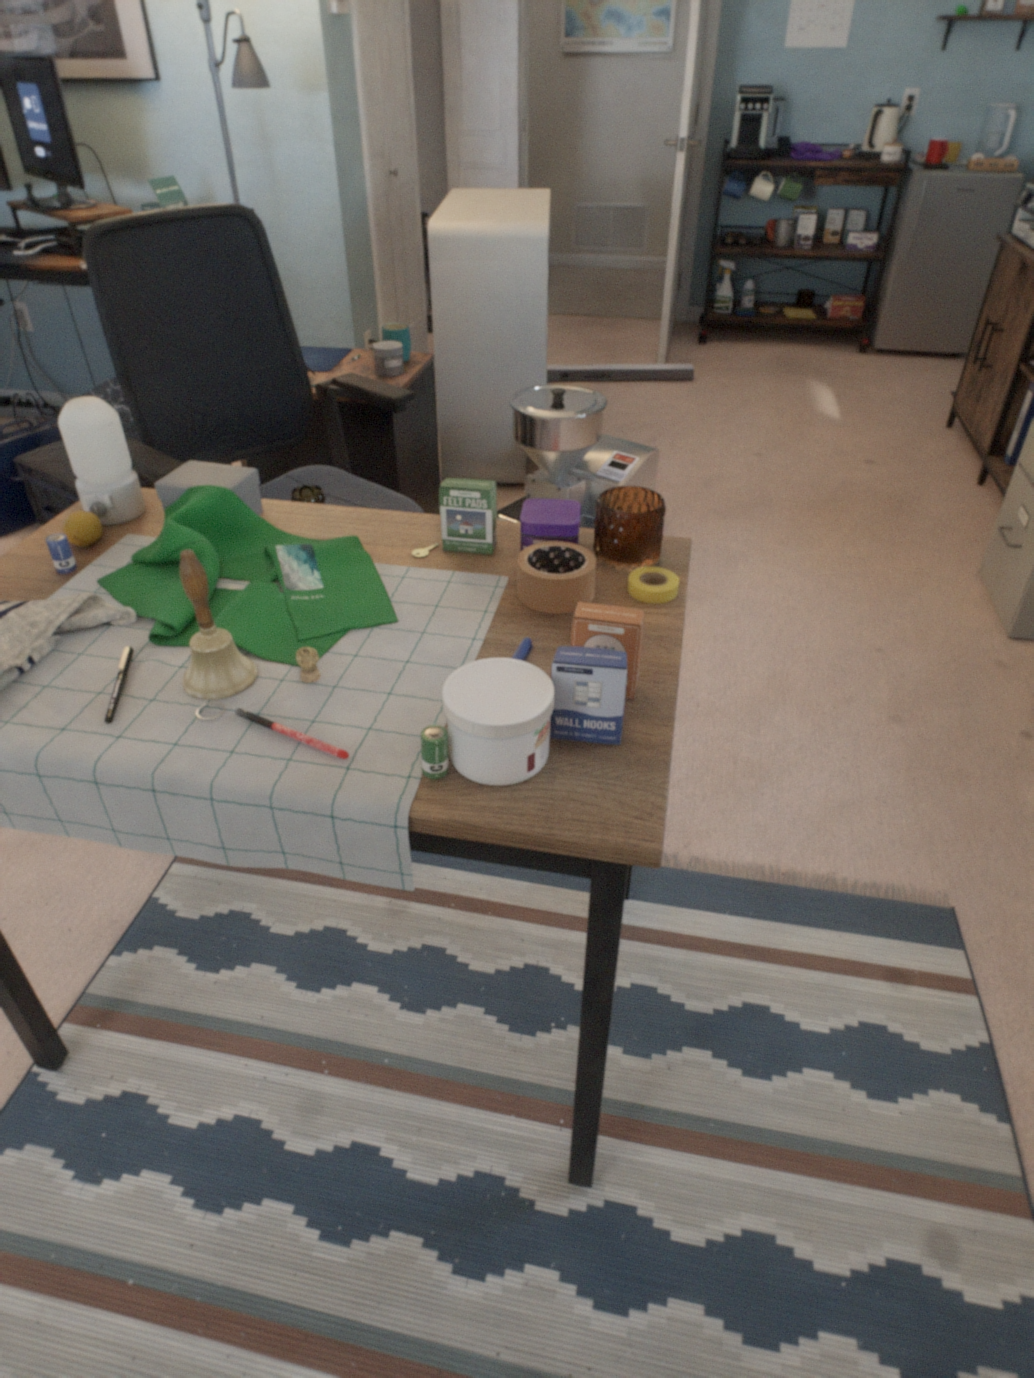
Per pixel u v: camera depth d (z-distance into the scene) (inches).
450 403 118.18
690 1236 47.02
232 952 61.73
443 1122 52.00
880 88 168.72
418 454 100.45
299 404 80.39
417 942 62.38
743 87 161.09
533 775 33.31
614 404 154.98
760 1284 45.20
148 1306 44.47
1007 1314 44.09
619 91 223.24
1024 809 73.28
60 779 34.50
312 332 135.27
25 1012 50.75
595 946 36.00
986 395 127.26
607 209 239.41
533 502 47.67
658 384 163.92
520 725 31.15
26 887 66.77
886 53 165.48
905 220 163.16
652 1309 44.32
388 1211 48.04
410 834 34.76
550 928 63.33
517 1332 43.54
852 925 63.49
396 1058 55.26
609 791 32.78
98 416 47.86
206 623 36.58
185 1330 43.64
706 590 102.55
